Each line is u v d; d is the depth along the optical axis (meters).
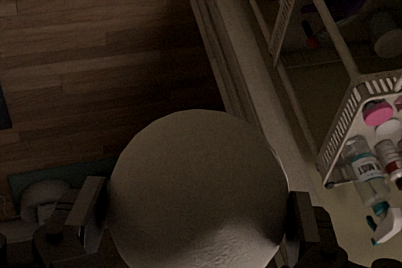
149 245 0.214
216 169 0.216
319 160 1.317
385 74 1.150
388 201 1.358
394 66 1.618
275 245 0.230
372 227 1.238
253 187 0.219
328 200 1.337
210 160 0.217
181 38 2.107
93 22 1.932
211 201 0.212
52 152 2.371
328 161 1.275
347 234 1.293
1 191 2.463
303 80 1.539
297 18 1.472
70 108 2.208
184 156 0.218
